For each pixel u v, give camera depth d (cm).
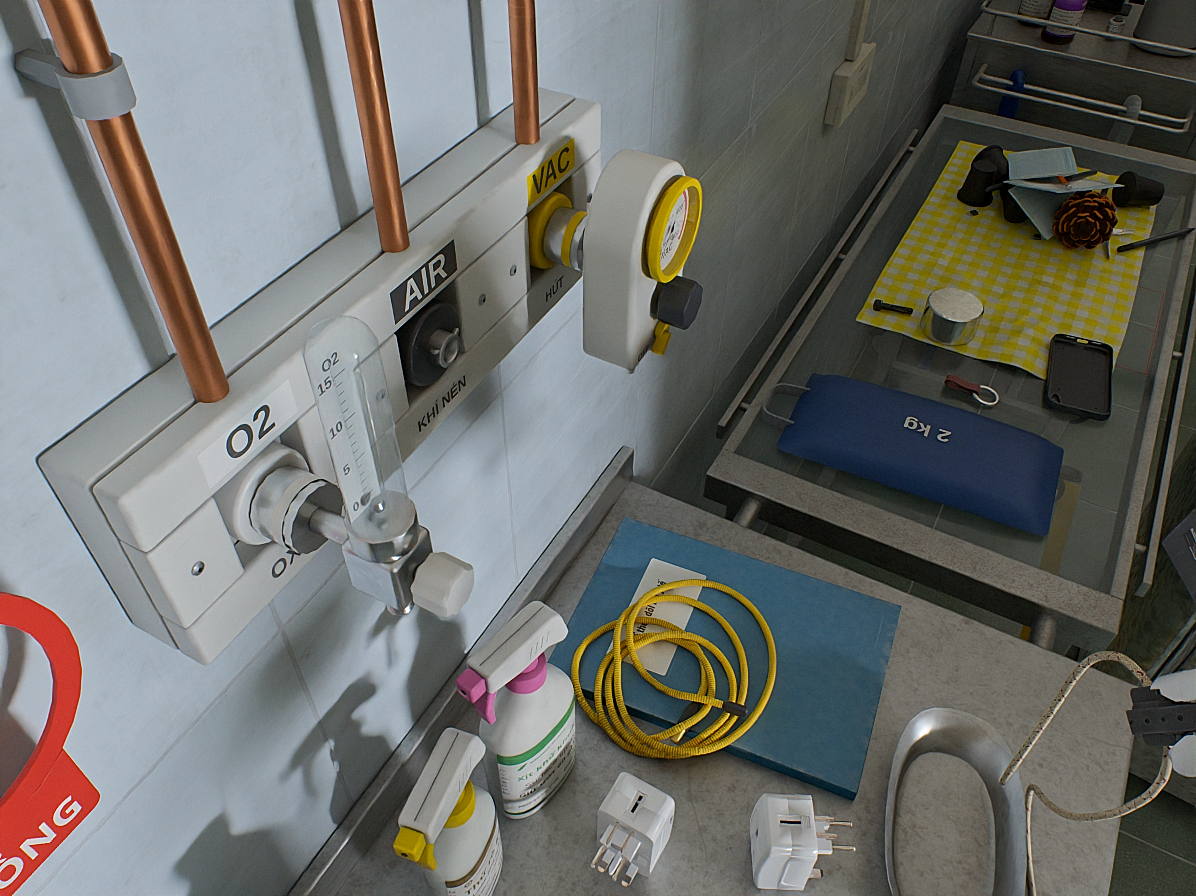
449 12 51.8
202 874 60.5
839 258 150.9
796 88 116.1
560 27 62.5
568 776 83.6
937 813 81.3
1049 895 76.8
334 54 45.3
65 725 39.8
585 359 86.8
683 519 104.3
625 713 85.5
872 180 184.4
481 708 67.7
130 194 33.5
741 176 109.2
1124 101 190.4
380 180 45.7
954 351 130.8
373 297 46.4
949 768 84.1
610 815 73.2
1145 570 106.6
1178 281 142.9
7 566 39.1
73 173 35.5
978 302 131.2
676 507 105.5
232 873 63.7
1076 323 135.1
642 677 88.7
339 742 70.7
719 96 93.4
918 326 134.5
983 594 104.8
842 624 92.9
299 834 70.2
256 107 42.2
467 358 56.8
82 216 36.5
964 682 90.3
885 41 150.8
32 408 37.5
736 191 109.3
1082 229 143.7
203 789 57.3
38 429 38.1
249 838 64.1
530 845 79.3
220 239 43.1
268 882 68.6
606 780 83.3
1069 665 91.7
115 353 40.2
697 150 93.3
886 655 90.5
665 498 106.4
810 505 111.1
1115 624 99.8
